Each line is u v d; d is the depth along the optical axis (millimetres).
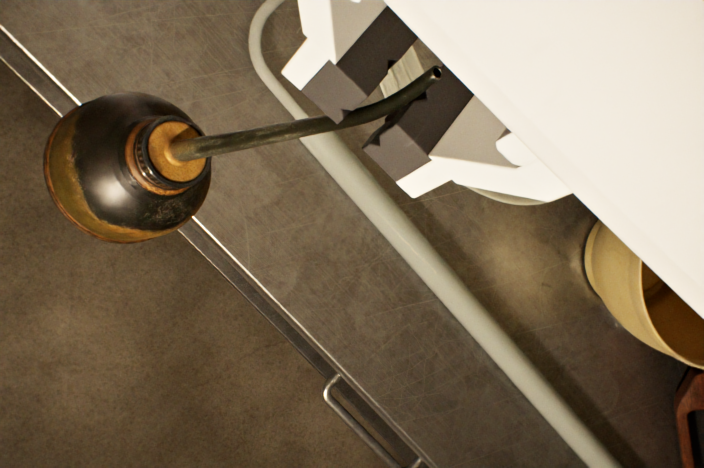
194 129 218
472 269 636
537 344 668
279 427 1505
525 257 654
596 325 688
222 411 1459
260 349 1473
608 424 704
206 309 1427
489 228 638
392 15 139
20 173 1291
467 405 648
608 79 88
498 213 640
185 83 536
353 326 602
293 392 1508
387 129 138
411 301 618
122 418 1393
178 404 1427
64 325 1340
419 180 143
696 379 692
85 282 1345
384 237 604
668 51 81
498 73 97
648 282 684
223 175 552
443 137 137
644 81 85
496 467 665
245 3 545
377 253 603
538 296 663
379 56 136
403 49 138
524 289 657
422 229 615
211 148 192
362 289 601
